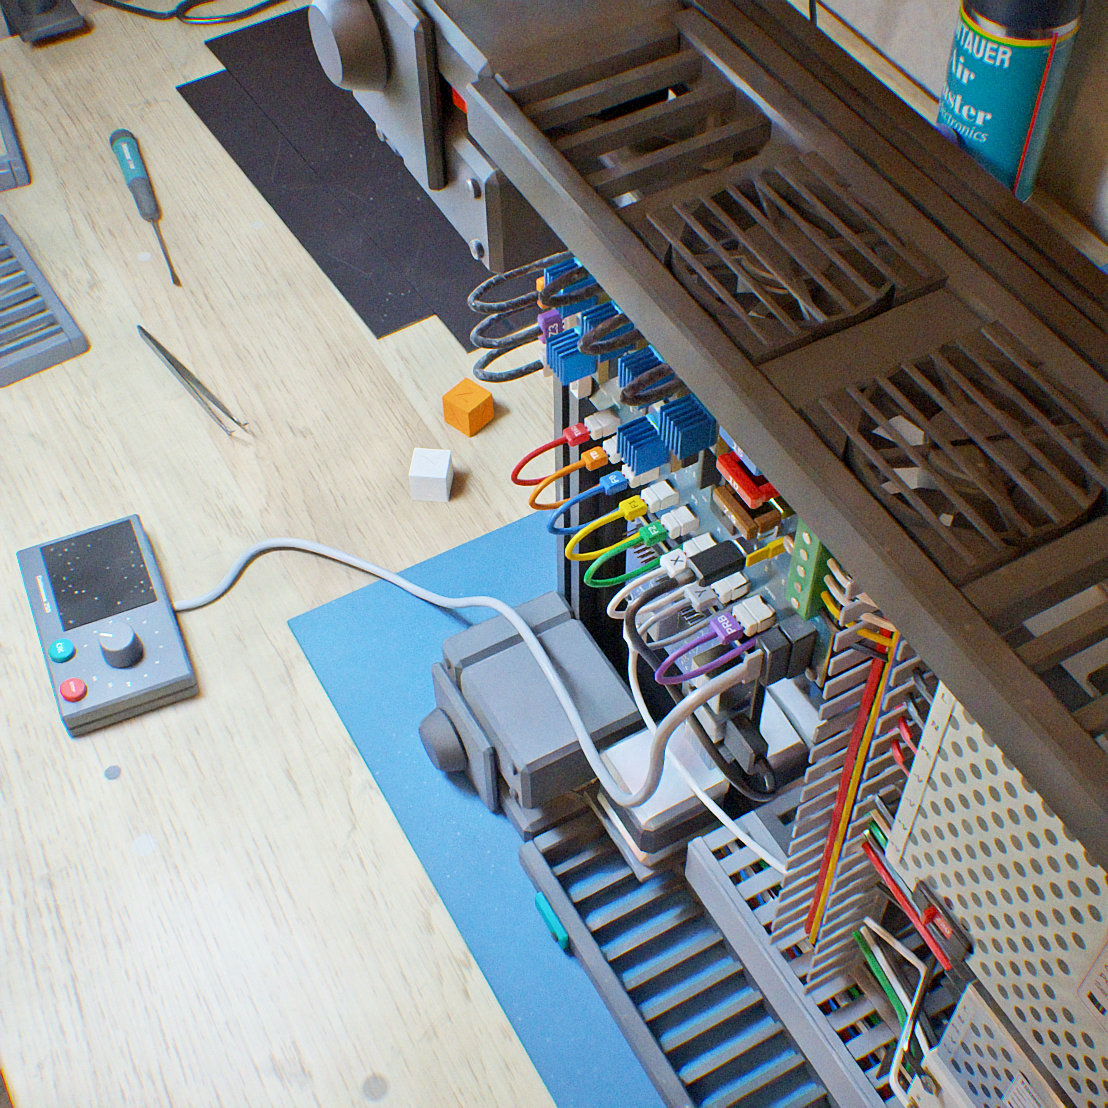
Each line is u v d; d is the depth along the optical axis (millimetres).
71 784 732
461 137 421
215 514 834
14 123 1051
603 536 668
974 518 290
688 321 326
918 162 366
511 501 837
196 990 668
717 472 489
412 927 685
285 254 964
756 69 381
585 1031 652
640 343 479
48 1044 655
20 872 704
